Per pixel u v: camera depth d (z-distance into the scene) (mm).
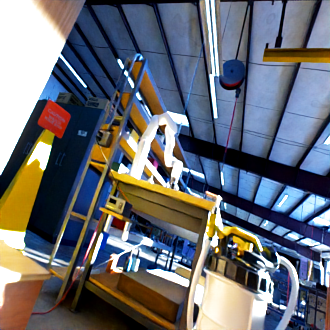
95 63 10392
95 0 5672
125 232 1367
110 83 11463
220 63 3010
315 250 20880
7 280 496
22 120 1002
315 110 6558
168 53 7256
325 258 19641
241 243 813
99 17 7601
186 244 17075
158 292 1386
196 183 18954
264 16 4995
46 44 1052
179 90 8768
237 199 17299
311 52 3072
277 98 6885
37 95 1050
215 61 3002
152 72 8876
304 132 7626
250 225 23207
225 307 726
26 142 3860
